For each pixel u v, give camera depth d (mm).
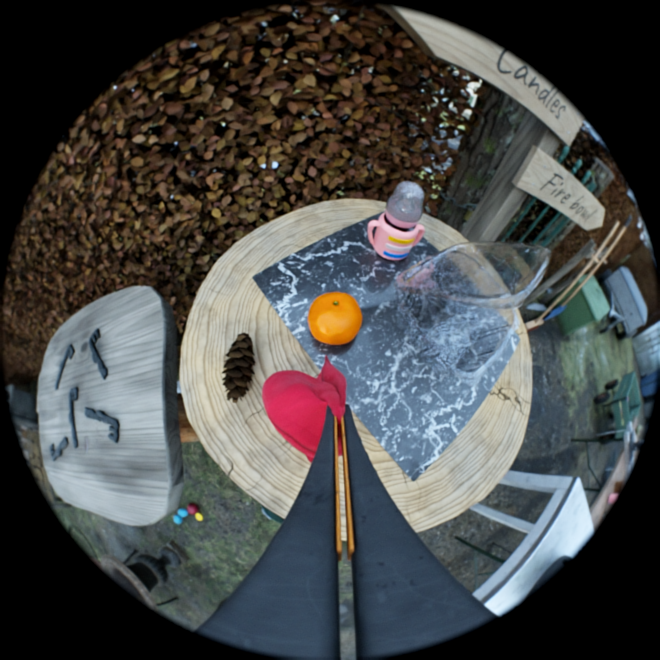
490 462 222
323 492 54
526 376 275
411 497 209
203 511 900
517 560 123
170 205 455
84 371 275
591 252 655
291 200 631
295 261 338
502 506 912
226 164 428
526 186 295
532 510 840
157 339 319
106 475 200
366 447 237
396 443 236
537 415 1188
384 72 277
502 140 353
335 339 251
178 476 252
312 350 280
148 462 232
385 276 333
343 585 727
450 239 389
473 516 911
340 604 640
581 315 1207
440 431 241
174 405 307
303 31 136
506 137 339
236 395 230
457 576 685
